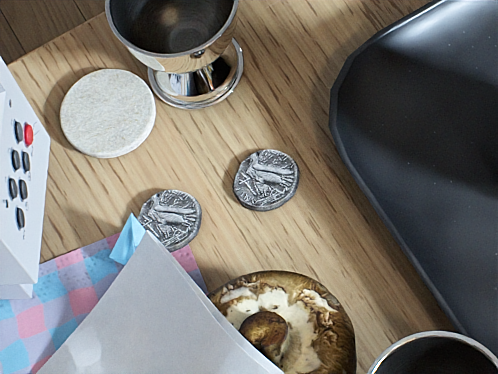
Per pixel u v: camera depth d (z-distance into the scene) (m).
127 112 0.551
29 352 0.519
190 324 0.486
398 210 0.519
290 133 0.548
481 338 0.496
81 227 0.539
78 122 0.551
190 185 0.542
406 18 0.544
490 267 0.513
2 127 0.477
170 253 0.531
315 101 0.552
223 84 0.552
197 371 0.482
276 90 0.556
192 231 0.530
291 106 0.552
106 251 0.533
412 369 0.472
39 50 0.571
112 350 0.507
